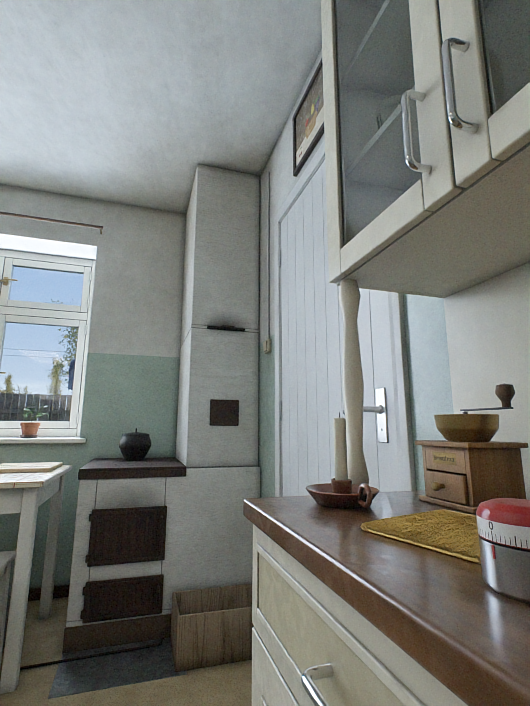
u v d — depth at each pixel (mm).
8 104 1956
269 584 551
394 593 283
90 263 2912
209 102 1932
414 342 973
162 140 2188
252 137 2160
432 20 525
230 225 2357
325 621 383
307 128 1728
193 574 1912
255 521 588
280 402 1861
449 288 797
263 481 2054
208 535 1964
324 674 368
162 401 2639
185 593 1860
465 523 463
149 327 2704
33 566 2265
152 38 1619
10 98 1920
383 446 1073
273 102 1929
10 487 1546
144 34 1603
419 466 930
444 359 873
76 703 1401
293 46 1648
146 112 1996
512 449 598
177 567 1897
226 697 1433
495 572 286
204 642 1623
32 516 1579
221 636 1646
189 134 2142
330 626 373
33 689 1476
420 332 954
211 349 2184
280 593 509
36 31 1597
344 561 350
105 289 2664
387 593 284
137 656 1682
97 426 2495
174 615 1716
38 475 1765
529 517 276
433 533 414
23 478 1661
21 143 2222
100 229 2661
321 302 1509
